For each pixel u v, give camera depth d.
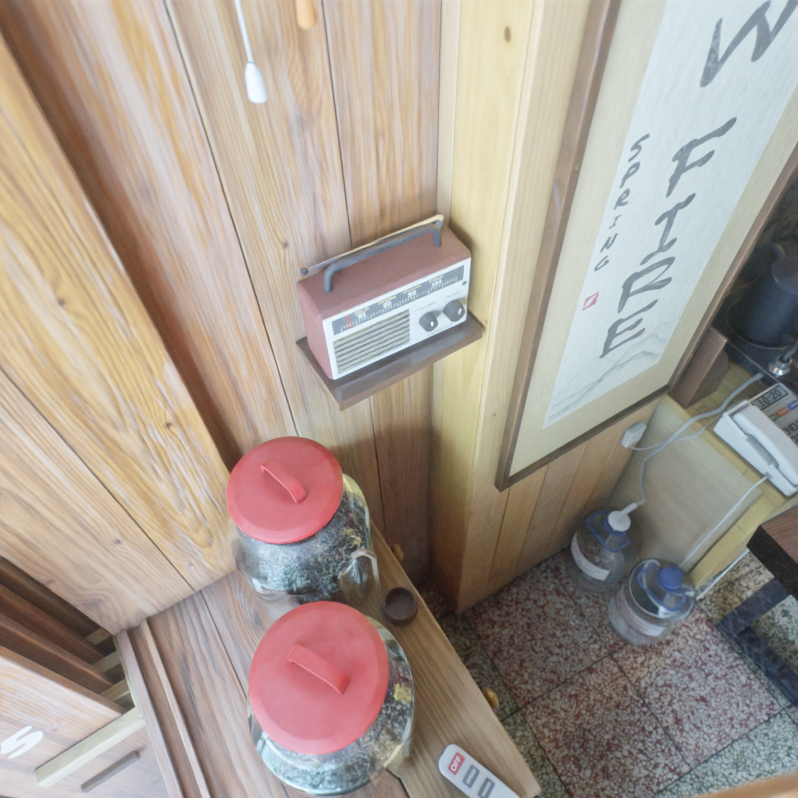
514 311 0.866
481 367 0.964
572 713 1.760
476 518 1.387
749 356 1.461
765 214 1.020
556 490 1.555
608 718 1.751
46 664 0.958
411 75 0.695
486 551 1.604
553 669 1.823
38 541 0.822
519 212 0.722
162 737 1.001
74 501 0.805
